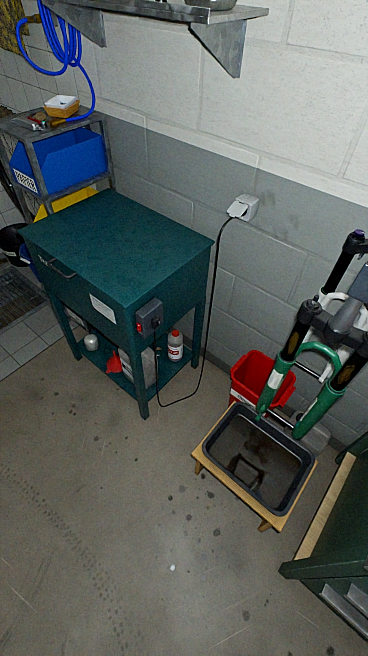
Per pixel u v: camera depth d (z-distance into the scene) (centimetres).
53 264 120.7
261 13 72.9
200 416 172.0
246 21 78.5
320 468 155.9
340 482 136.3
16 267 247.9
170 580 127.0
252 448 131.6
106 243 120.2
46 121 122.9
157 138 119.8
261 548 134.5
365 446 135.1
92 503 144.0
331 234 97.2
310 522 141.0
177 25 91.1
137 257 115.1
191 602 122.9
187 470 154.0
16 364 190.7
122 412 172.5
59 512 141.4
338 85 75.0
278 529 113.7
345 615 92.3
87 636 116.2
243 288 136.8
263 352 153.7
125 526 138.5
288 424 109.1
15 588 124.4
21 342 201.3
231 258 131.0
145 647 114.7
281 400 135.6
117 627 117.9
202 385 184.3
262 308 136.3
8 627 117.2
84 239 121.5
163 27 94.2
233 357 173.9
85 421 168.7
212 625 118.8
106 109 128.3
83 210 134.8
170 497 146.2
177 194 130.3
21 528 137.2
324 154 85.5
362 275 53.4
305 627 119.0
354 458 142.9
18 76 153.8
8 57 150.3
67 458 156.4
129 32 102.1
